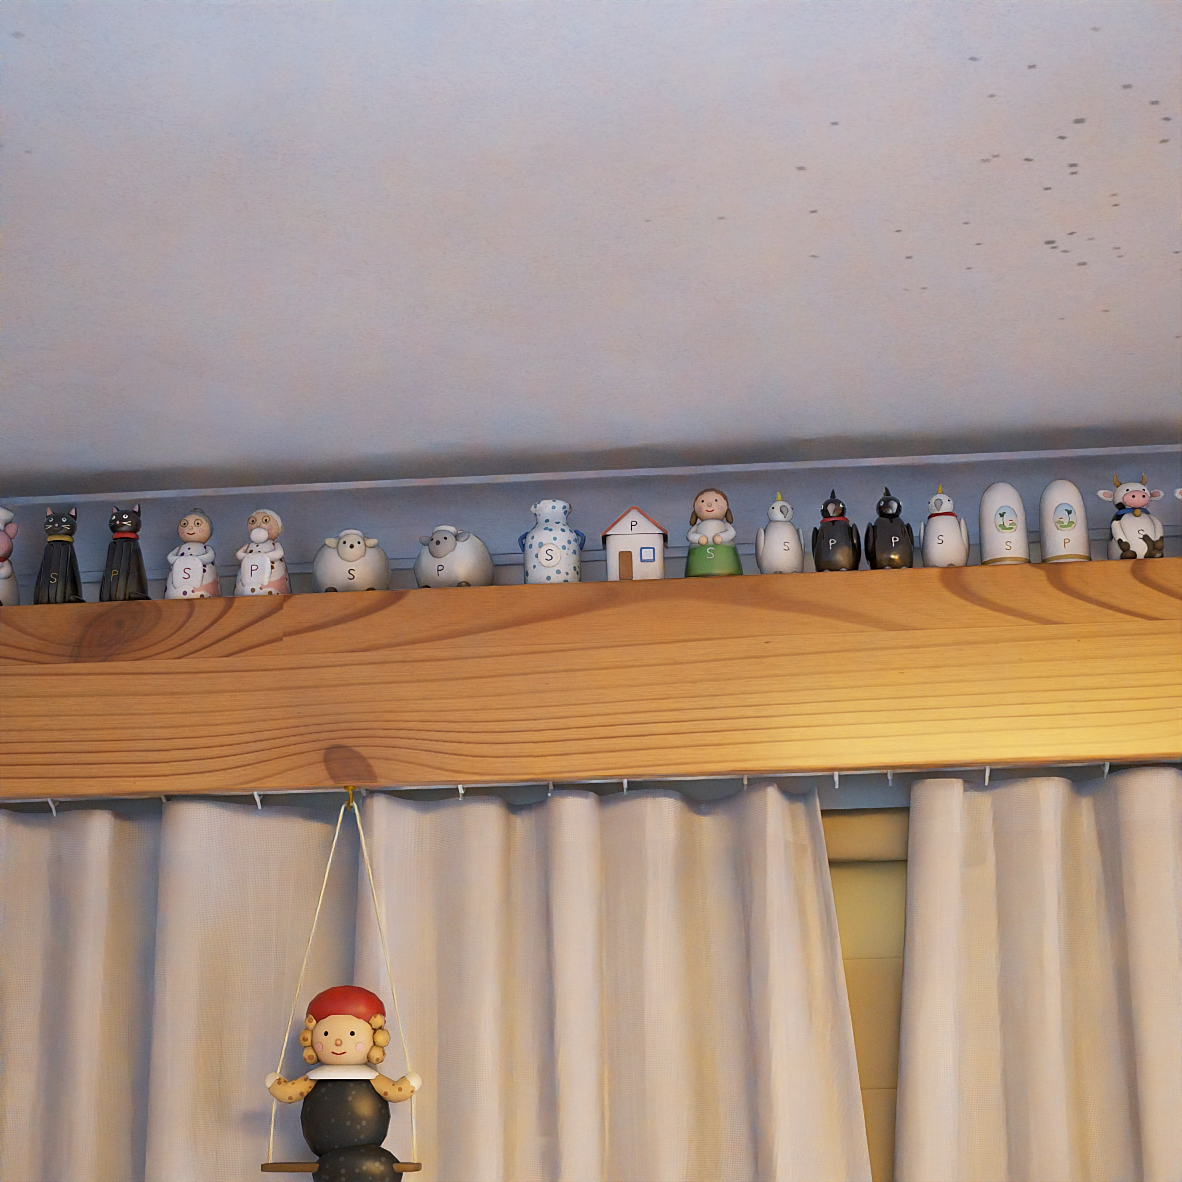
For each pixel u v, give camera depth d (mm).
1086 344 1312
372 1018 1363
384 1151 1339
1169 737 1362
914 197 1096
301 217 1104
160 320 1240
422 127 1007
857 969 1479
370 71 952
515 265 1172
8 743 1427
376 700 1413
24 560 1612
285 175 1055
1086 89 983
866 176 1070
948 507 1427
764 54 945
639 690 1399
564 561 1433
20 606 1451
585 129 1013
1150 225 1137
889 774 1426
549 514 1449
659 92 978
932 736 1375
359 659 1421
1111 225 1136
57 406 1383
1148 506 1423
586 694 1402
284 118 995
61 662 1438
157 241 1129
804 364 1336
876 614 1399
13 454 1478
